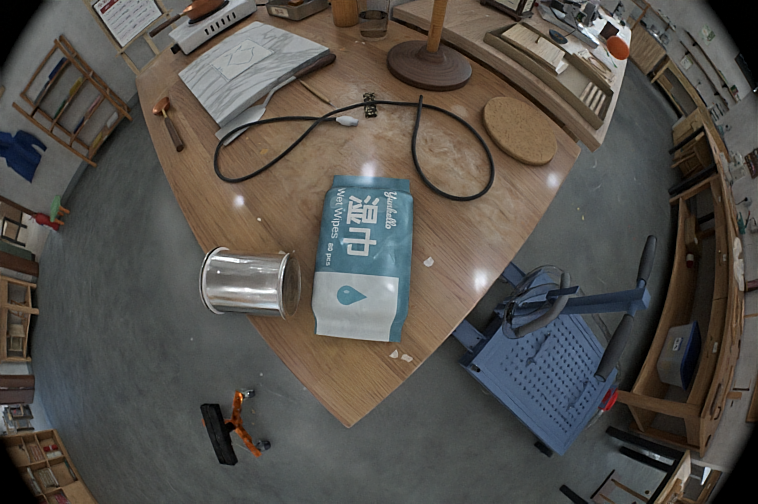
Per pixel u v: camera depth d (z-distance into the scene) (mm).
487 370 820
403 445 915
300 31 436
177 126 376
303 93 376
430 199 326
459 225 318
